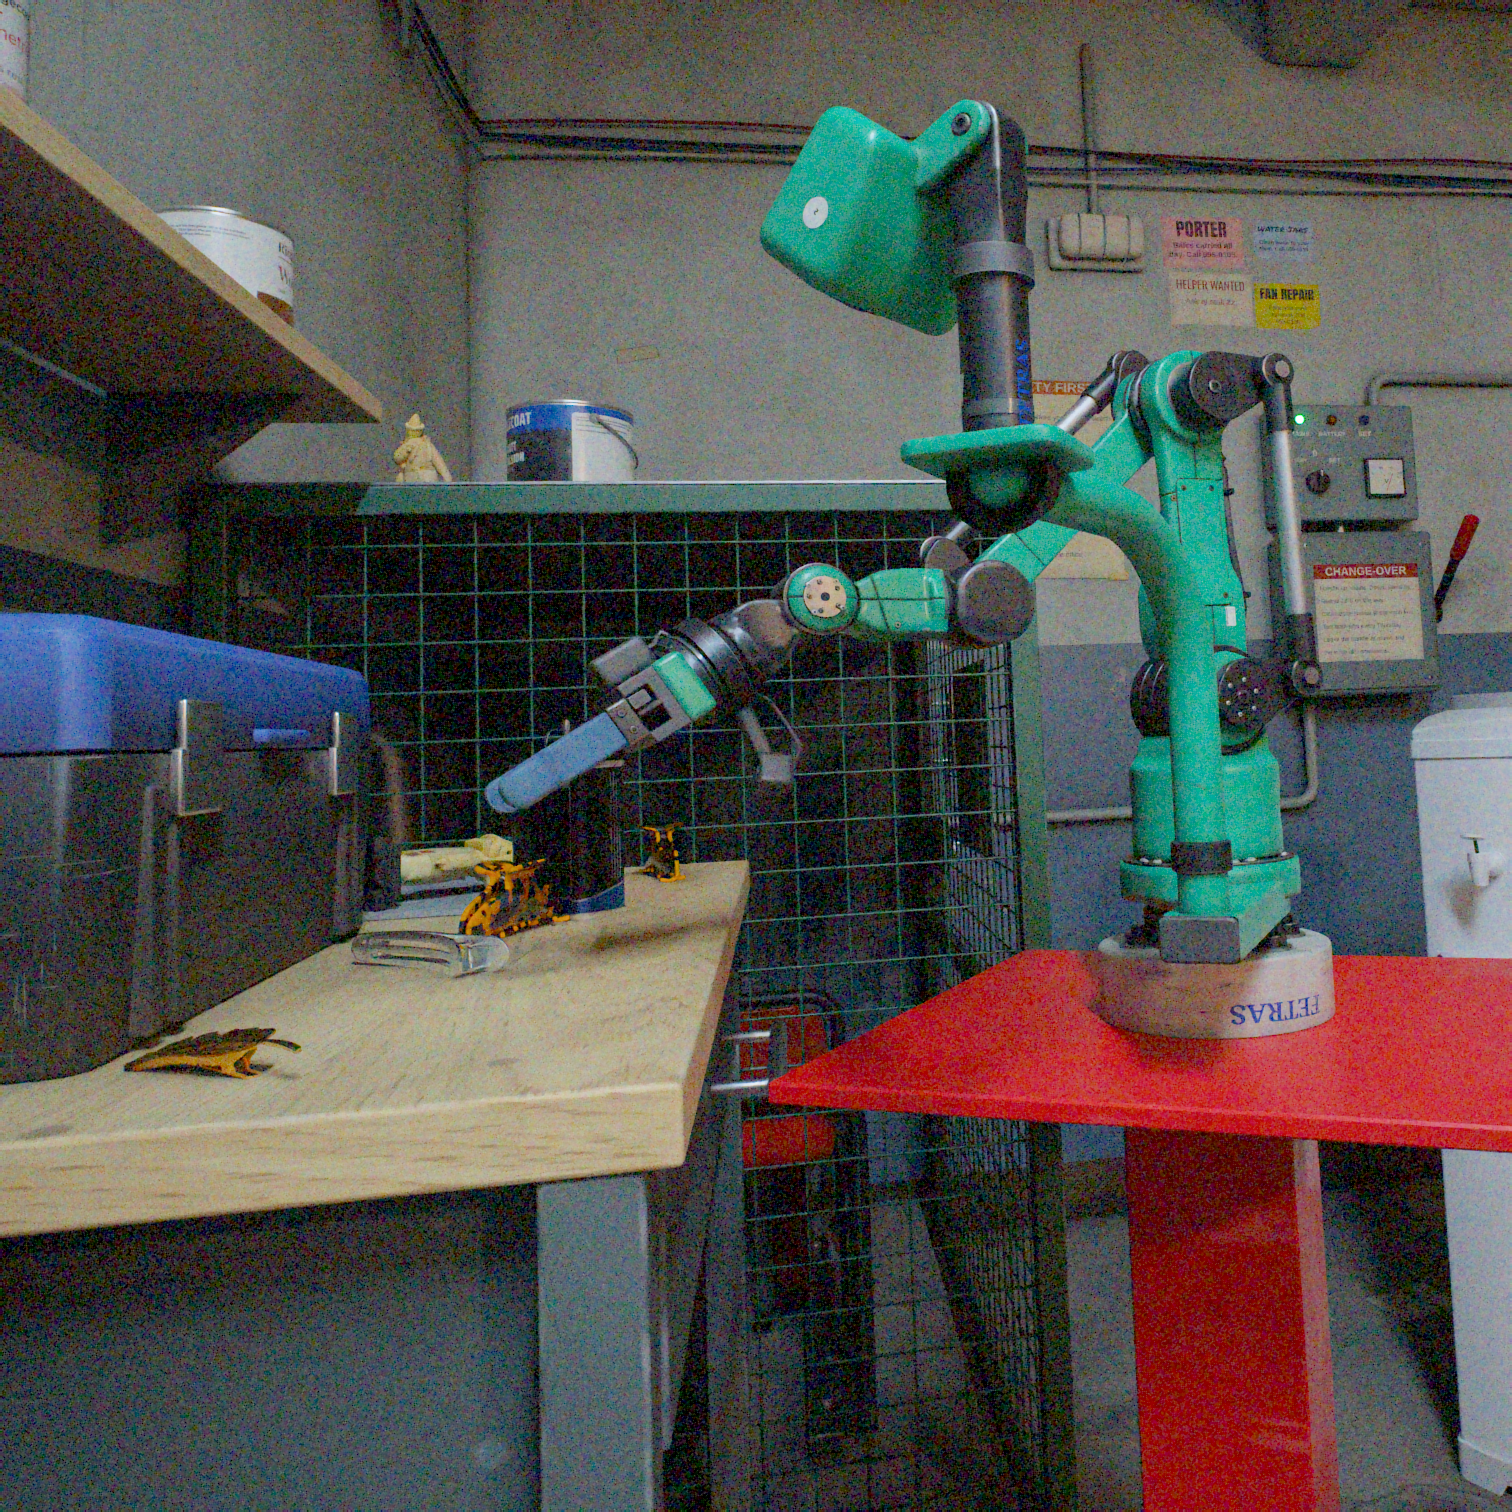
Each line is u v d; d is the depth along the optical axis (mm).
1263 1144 728
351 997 596
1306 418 2558
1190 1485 730
